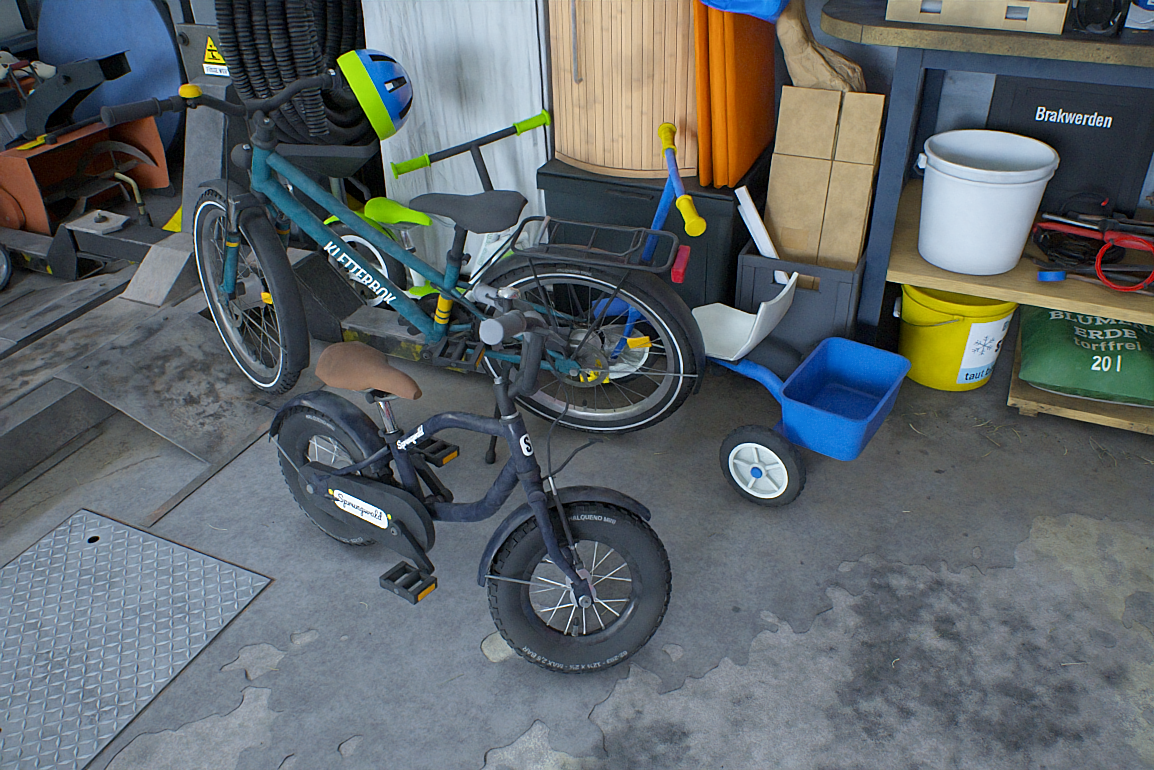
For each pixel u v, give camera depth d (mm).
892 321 2560
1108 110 2175
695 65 2070
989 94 2423
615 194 2196
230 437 2186
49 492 2047
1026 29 1753
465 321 2094
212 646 1664
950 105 2477
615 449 2115
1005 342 2449
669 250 2250
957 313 2134
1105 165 2239
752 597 1724
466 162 2505
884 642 1626
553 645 1556
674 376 1968
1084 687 1531
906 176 2546
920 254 2182
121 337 2364
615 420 2117
